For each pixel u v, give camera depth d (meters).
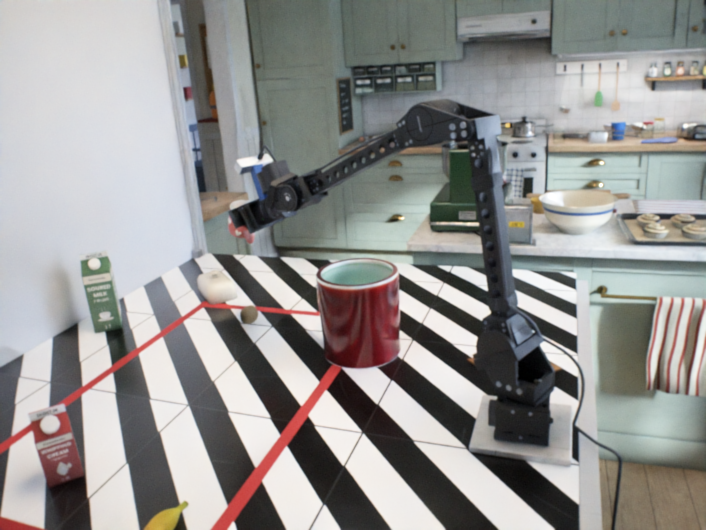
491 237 0.932
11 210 1.384
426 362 1.270
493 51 4.142
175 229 1.990
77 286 1.591
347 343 1.245
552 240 1.988
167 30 1.857
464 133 0.880
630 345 2.017
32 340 1.458
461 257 2.090
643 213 2.158
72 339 1.498
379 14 3.985
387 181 4.104
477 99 4.285
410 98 4.430
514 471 0.920
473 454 0.967
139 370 1.317
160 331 1.511
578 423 1.069
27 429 1.116
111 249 1.708
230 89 3.886
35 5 1.412
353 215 4.268
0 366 1.374
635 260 1.911
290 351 1.360
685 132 3.587
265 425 1.085
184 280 1.871
